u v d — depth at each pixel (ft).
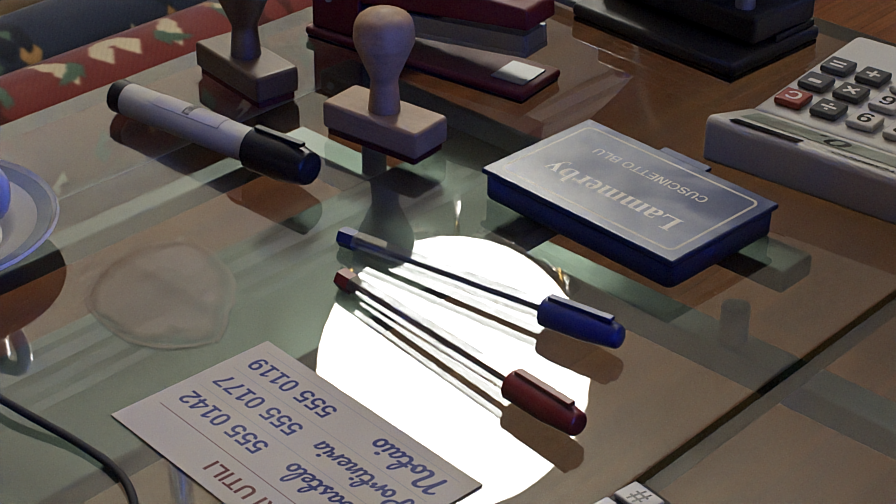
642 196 2.624
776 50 3.131
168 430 2.201
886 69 3.037
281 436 2.193
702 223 2.559
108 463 2.132
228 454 2.161
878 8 9.552
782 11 3.114
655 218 2.569
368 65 2.777
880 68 3.041
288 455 2.161
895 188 2.624
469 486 2.115
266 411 2.237
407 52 2.766
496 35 2.993
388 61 2.758
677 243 2.510
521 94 2.982
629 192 2.634
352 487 2.110
